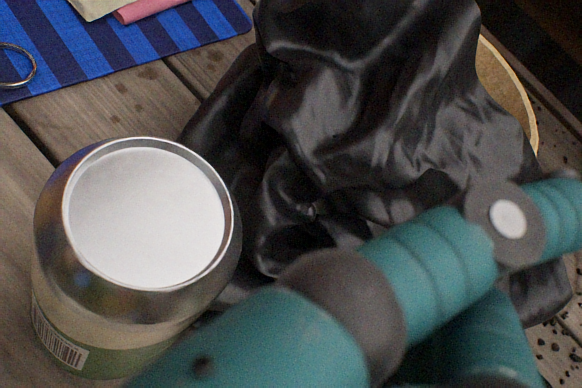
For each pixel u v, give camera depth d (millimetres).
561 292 278
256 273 248
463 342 86
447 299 82
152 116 319
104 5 326
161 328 157
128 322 149
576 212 98
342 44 234
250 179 291
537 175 243
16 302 240
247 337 66
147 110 320
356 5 216
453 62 219
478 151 232
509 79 309
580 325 385
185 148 172
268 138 245
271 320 68
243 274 238
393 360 75
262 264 233
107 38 330
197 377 61
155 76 334
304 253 260
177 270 155
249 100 300
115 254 150
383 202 238
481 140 233
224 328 68
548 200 98
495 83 315
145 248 154
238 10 391
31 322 220
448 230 86
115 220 155
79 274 143
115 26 337
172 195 166
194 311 158
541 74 1358
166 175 169
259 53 260
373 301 74
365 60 239
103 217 154
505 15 1325
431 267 81
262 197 229
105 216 154
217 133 293
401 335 76
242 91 296
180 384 60
